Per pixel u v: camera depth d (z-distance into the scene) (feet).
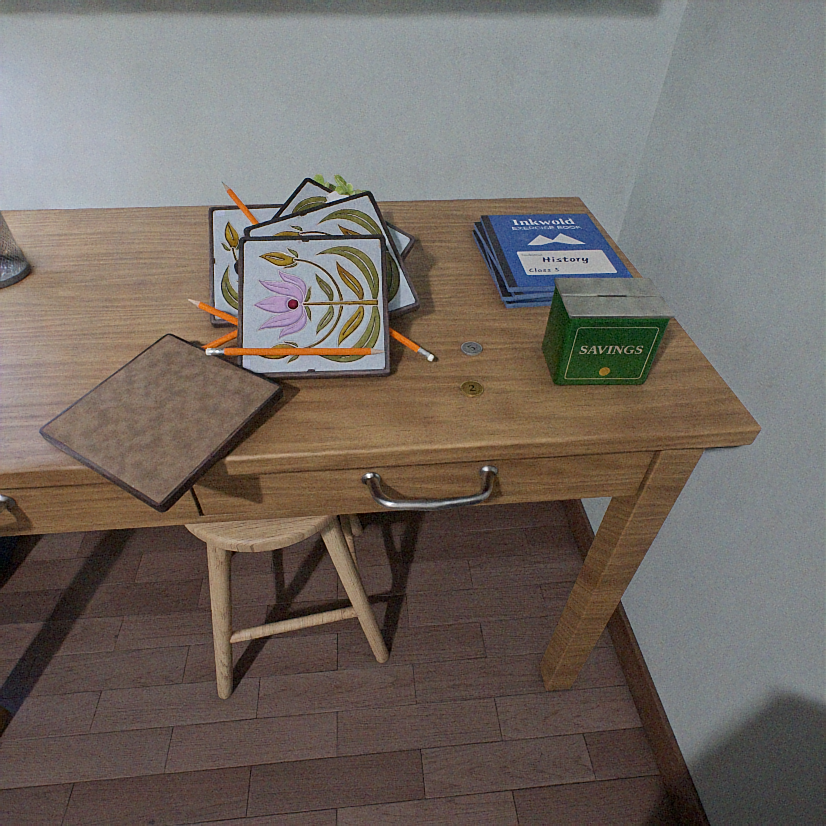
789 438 2.112
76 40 2.499
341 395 1.878
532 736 3.304
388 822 2.989
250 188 3.015
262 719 3.354
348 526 3.639
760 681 2.344
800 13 1.958
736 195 2.336
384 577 4.062
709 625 2.684
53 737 3.270
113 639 3.702
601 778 3.151
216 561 2.795
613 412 1.833
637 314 1.731
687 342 2.128
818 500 1.990
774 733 2.276
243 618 3.819
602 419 1.808
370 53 2.634
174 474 1.561
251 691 3.471
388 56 2.649
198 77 2.639
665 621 3.093
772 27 2.090
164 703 3.413
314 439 1.725
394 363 2.010
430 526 4.395
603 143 3.018
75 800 3.044
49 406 1.821
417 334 2.145
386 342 1.934
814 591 2.030
